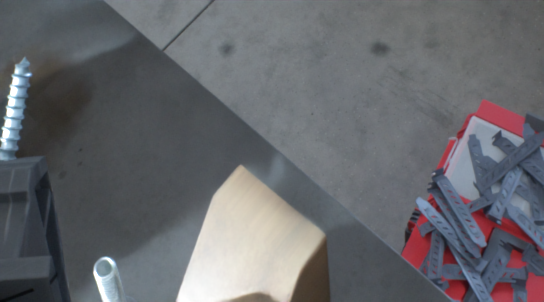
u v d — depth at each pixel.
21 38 0.714
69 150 0.661
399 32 1.860
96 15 0.718
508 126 1.574
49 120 0.675
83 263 0.617
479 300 1.416
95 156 0.657
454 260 1.471
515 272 1.448
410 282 0.591
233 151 0.649
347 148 1.741
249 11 1.917
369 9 1.894
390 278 0.594
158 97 0.676
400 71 1.814
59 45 0.707
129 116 0.671
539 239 1.459
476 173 1.535
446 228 1.473
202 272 0.549
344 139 1.751
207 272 0.547
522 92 1.768
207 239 0.547
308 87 1.814
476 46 1.828
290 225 0.532
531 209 1.492
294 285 0.520
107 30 0.710
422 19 1.870
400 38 1.852
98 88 0.685
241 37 1.887
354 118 1.771
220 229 0.543
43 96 0.685
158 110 0.671
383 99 1.787
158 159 0.651
